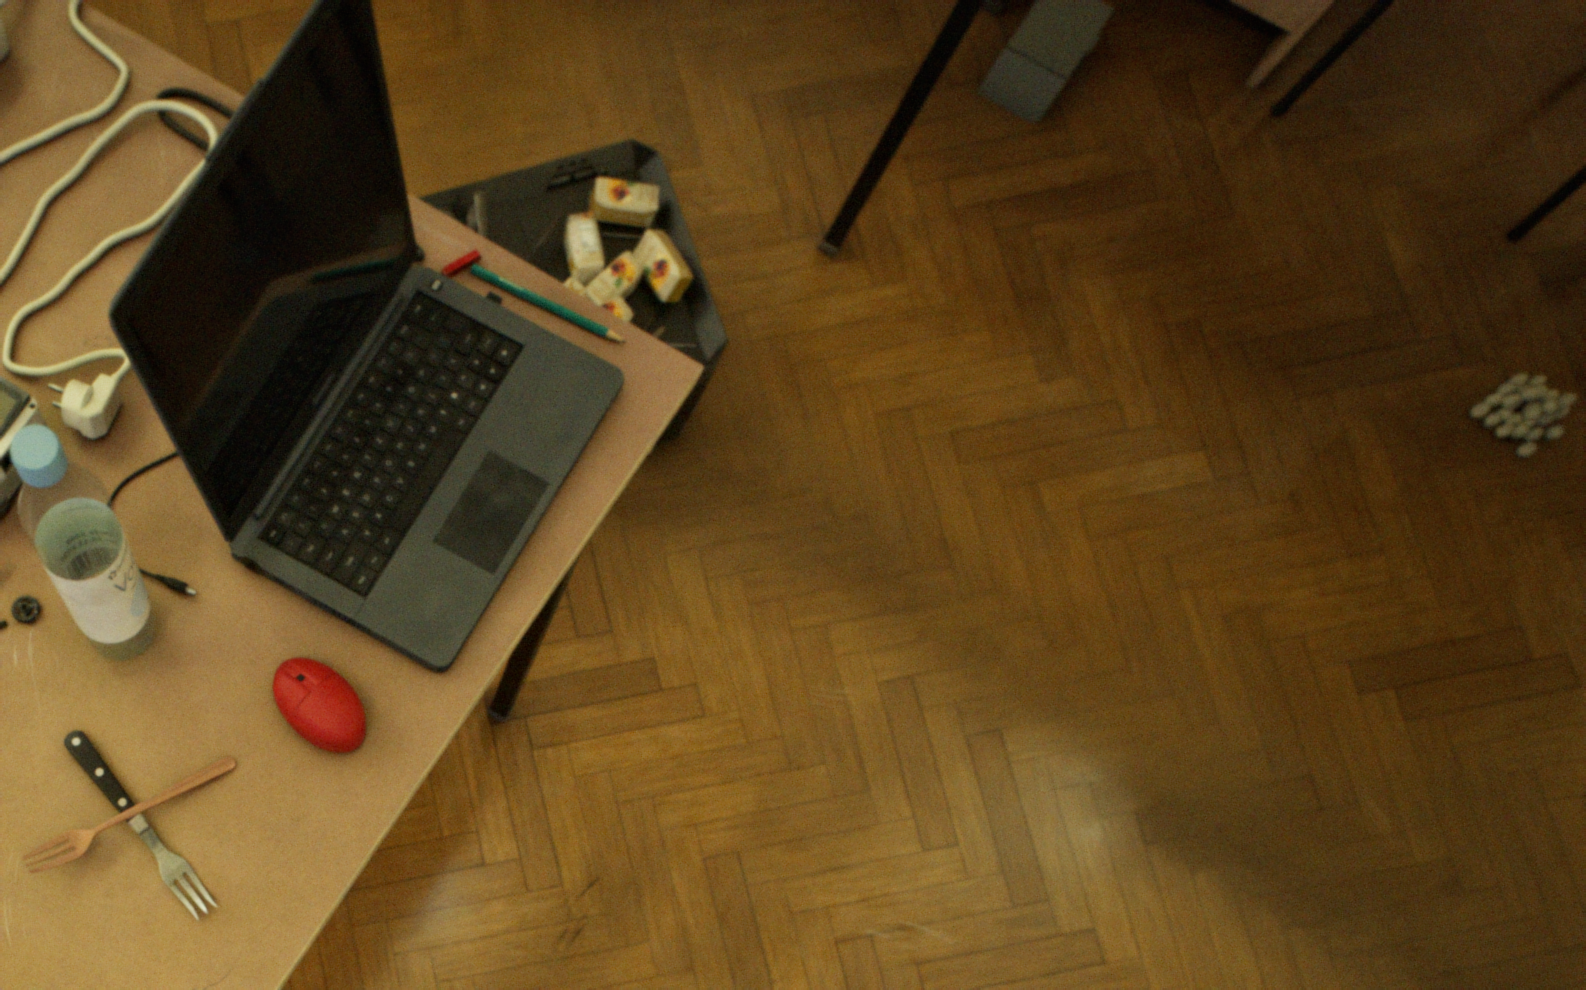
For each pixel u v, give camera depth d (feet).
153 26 5.546
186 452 2.278
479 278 2.726
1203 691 4.970
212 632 2.617
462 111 5.444
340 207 2.328
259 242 2.170
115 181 2.784
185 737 2.584
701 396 4.945
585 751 4.994
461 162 5.407
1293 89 5.239
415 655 2.556
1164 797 4.908
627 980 4.850
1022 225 5.297
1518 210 5.252
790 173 5.361
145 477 2.674
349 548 2.599
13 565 2.651
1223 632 5.005
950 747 4.960
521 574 2.620
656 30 5.482
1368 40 5.390
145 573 2.623
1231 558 5.051
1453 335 5.174
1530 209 5.252
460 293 2.670
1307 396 5.149
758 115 5.407
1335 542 5.051
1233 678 4.975
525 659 4.307
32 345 2.728
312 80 2.084
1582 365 5.140
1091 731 4.956
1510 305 5.188
